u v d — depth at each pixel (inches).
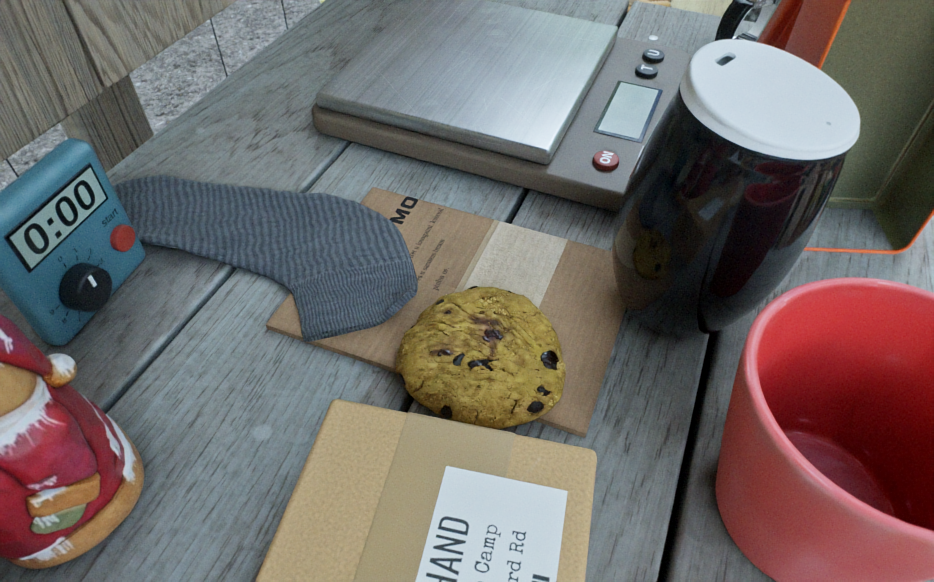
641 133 17.60
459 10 21.26
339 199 16.35
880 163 15.95
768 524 9.41
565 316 14.16
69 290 12.84
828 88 10.92
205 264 15.26
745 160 10.05
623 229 12.56
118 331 13.91
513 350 12.58
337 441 10.05
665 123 11.18
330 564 8.82
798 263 15.56
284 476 11.77
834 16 11.80
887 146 15.58
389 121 17.54
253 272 14.95
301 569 8.77
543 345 12.81
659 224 11.51
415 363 12.47
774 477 8.56
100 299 13.42
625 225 12.46
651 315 13.08
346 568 8.79
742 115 10.06
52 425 8.96
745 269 11.30
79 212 12.93
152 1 17.76
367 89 18.02
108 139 26.10
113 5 16.67
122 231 14.01
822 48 12.18
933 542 7.38
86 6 15.98
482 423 12.00
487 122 17.05
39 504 9.27
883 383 10.89
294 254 15.19
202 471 11.81
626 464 12.06
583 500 9.49
